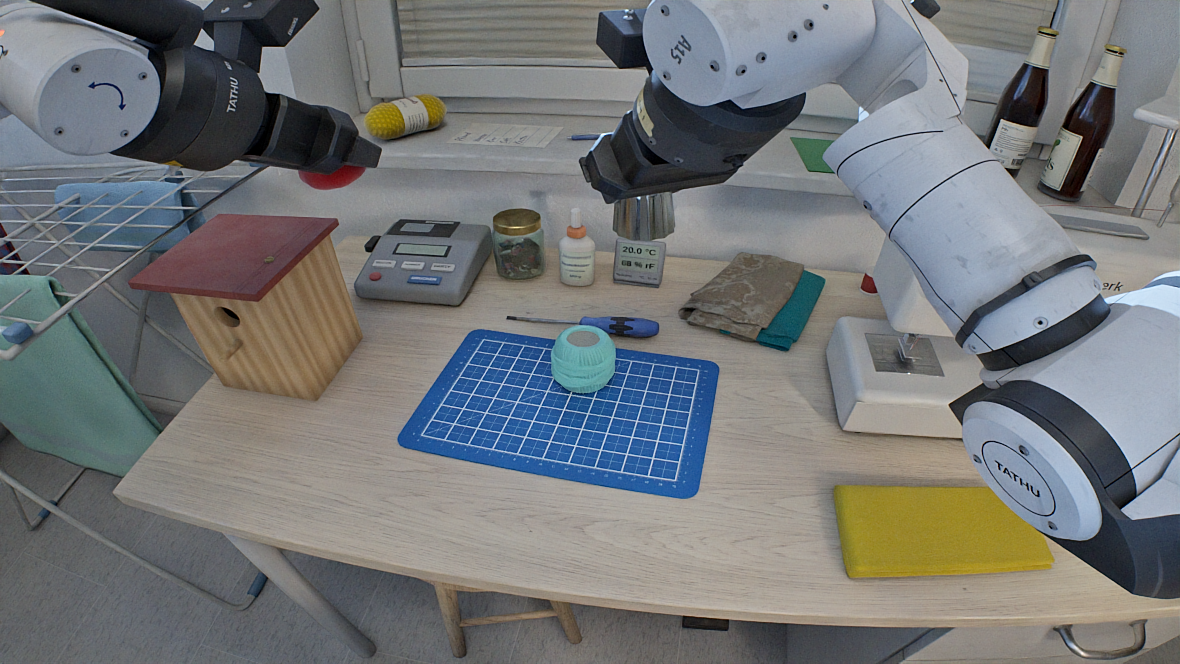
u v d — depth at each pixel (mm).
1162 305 196
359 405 659
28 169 970
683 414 646
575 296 838
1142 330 192
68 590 1073
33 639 953
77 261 1116
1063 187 728
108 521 1250
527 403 662
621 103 960
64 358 668
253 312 575
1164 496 159
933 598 447
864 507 517
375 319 795
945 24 777
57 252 1191
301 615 1096
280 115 368
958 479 556
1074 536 185
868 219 844
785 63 262
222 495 545
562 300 830
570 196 902
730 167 391
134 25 261
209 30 353
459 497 556
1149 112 452
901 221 252
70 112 224
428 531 523
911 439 606
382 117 855
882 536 491
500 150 851
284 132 375
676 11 254
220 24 342
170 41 283
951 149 232
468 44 914
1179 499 154
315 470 579
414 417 642
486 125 949
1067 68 752
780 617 455
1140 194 659
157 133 294
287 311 591
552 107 983
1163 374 176
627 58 401
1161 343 183
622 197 458
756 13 244
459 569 490
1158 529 154
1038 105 708
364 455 598
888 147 242
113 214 846
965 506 512
